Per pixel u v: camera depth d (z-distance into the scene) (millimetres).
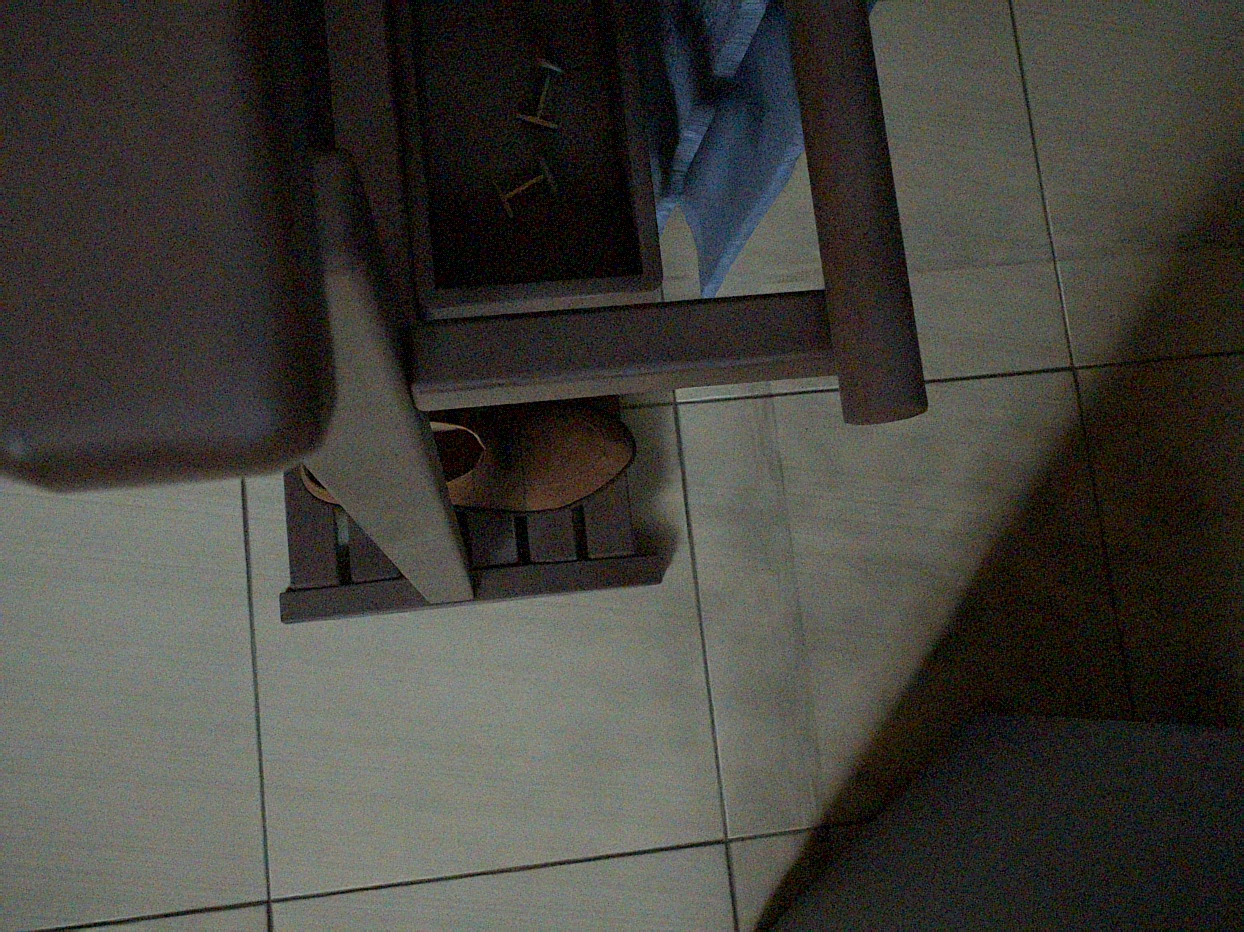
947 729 1151
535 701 1117
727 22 363
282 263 135
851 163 315
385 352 273
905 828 1032
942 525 1185
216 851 1068
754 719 1134
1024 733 1001
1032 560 1188
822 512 1175
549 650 1126
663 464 1167
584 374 325
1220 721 1179
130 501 1111
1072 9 1297
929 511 1186
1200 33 1307
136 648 1090
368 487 442
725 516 1165
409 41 432
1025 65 1280
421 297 416
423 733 1102
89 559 1099
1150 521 1207
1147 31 1302
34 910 1045
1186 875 648
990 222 1245
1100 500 1205
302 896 1070
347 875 1075
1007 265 1239
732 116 529
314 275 142
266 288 135
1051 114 1273
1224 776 701
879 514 1180
